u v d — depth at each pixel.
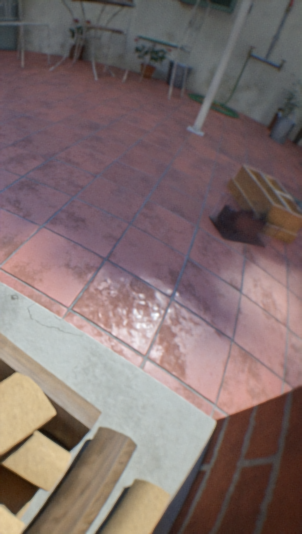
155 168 0.935
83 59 2.444
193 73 1.868
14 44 2.556
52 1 1.976
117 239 0.711
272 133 1.467
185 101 1.682
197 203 0.827
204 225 0.764
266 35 1.128
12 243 0.701
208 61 1.670
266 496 0.216
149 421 0.440
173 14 1.490
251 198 0.781
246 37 1.258
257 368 0.521
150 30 1.755
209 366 0.530
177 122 1.305
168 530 0.348
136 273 0.653
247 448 0.302
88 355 0.502
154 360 0.542
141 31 1.815
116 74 2.008
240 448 0.318
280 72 1.287
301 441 0.209
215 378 0.516
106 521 0.366
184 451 0.409
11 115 1.184
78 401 0.351
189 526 0.313
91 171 0.889
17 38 2.607
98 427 0.419
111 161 0.938
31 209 0.770
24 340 0.519
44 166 0.900
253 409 0.339
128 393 0.466
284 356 0.532
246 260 0.694
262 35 1.151
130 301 0.613
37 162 0.914
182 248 0.704
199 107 1.636
